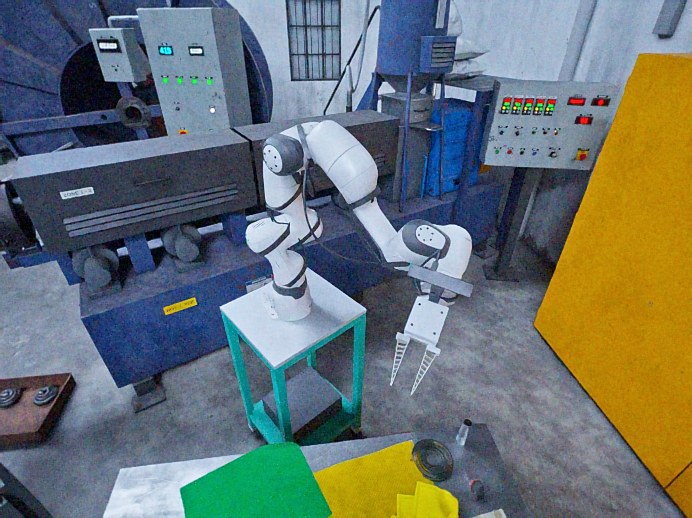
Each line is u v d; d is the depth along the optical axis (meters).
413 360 2.264
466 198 2.846
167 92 2.490
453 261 0.809
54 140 3.142
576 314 2.041
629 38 2.228
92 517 1.533
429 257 0.722
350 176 0.824
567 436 1.848
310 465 0.902
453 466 0.901
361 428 1.884
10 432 1.845
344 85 5.982
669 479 1.550
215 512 0.812
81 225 1.642
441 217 2.785
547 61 2.798
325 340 1.277
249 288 2.108
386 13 2.141
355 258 2.477
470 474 0.885
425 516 0.799
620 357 1.766
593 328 1.924
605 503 1.586
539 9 3.012
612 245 1.769
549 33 2.752
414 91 2.396
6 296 2.764
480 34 3.976
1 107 2.952
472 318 2.586
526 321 2.561
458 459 0.915
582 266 1.972
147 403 1.983
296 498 0.836
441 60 2.158
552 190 3.024
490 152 2.431
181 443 1.811
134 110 5.061
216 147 1.803
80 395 2.038
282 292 1.263
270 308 1.360
